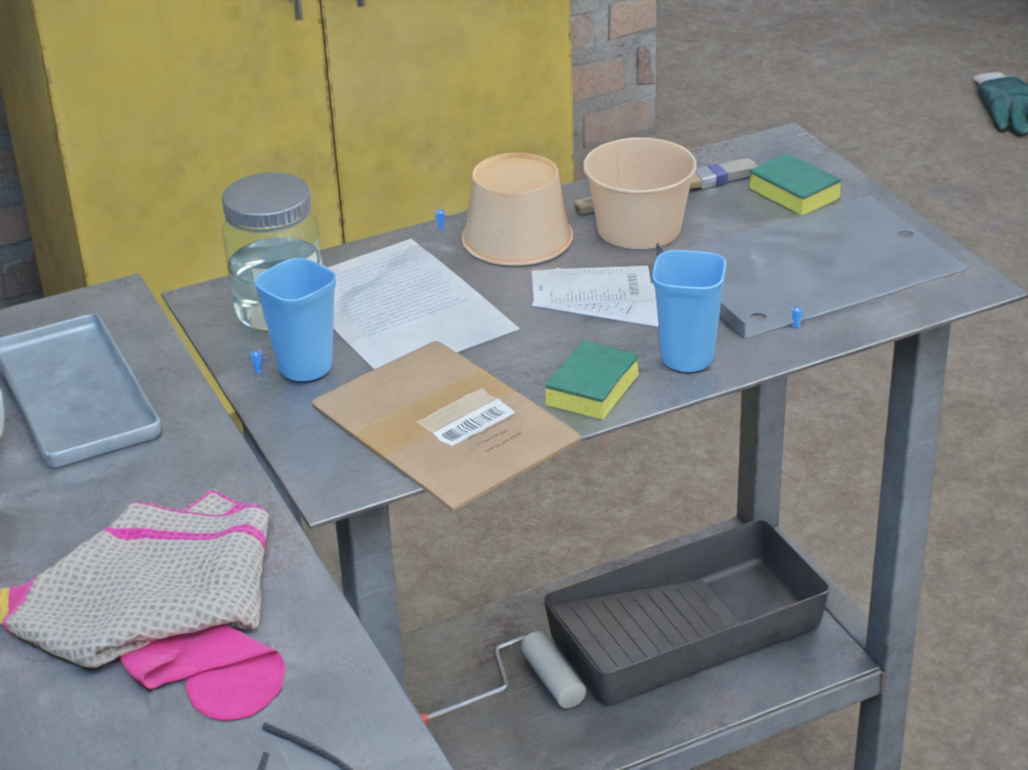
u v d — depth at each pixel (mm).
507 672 2156
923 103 3941
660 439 3013
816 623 2188
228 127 2731
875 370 3150
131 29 2589
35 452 1605
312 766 1296
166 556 1466
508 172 1938
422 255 1944
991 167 3706
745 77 4071
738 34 4251
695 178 2035
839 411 3058
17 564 1484
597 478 2936
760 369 1757
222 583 1414
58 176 2710
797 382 3129
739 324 1799
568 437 1673
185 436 1616
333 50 2743
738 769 2427
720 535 2254
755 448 2278
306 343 1732
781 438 2286
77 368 1701
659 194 1895
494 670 2160
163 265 2799
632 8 3474
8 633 1418
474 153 2943
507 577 2751
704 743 2064
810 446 2984
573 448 3002
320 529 2857
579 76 3498
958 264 1892
